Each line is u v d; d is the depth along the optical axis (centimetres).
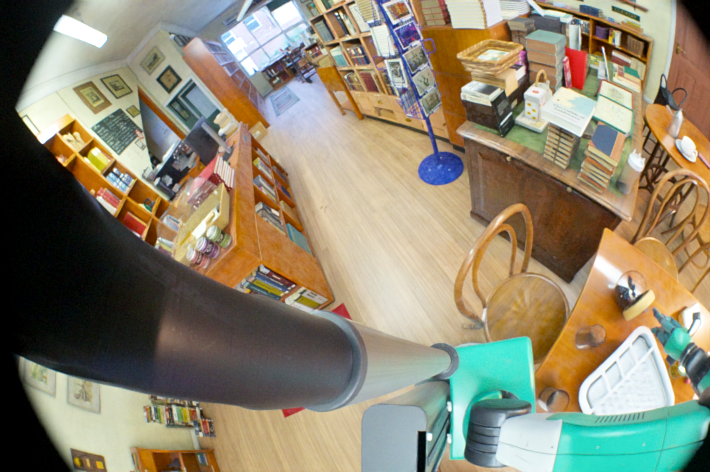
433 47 115.3
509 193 106.8
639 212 100.4
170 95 278.6
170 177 234.3
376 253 177.6
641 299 33.7
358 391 9.0
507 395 38.1
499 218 59.0
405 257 166.7
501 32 83.3
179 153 240.4
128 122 175.6
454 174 183.5
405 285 156.4
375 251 178.8
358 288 168.9
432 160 199.1
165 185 214.2
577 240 84.5
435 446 25.7
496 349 44.4
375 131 259.1
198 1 204.9
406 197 192.8
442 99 153.4
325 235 207.0
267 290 127.6
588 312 48.6
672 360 16.0
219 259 92.5
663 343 20.0
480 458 23.6
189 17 243.2
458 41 98.9
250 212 126.1
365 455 23.3
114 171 116.6
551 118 55.8
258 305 6.0
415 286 153.4
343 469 102.9
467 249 151.3
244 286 122.9
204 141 137.9
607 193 57.5
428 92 129.5
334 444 115.0
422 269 157.3
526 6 80.0
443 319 135.6
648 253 60.0
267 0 421.4
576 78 80.3
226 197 112.7
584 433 13.2
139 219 140.4
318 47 322.3
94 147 93.8
